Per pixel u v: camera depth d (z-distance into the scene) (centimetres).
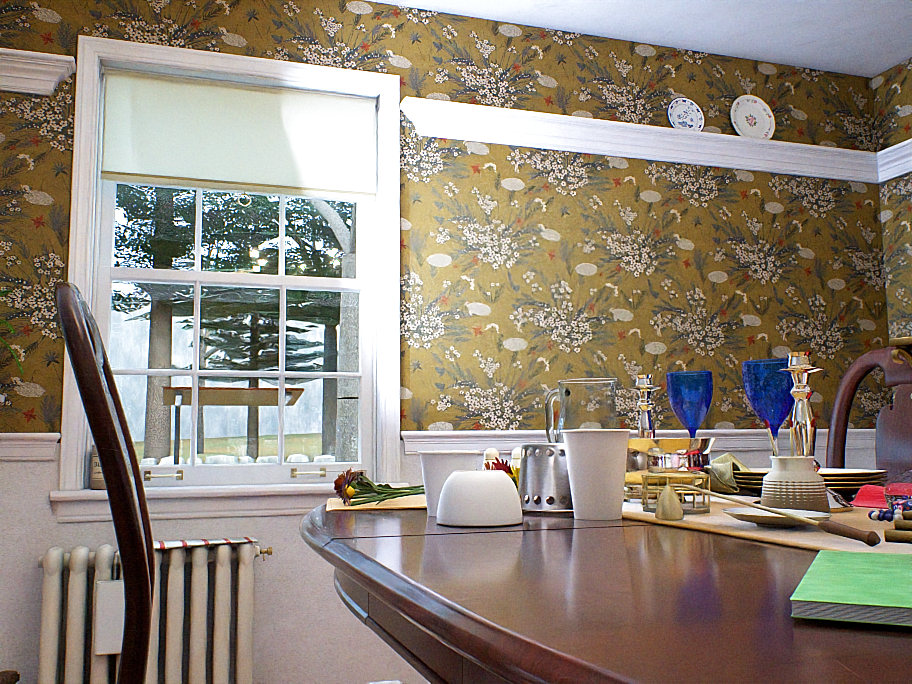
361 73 289.6
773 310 333.3
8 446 244.8
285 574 265.9
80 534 249.3
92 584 248.8
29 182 255.3
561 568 67.7
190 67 273.2
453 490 102.6
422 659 71.0
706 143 325.0
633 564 69.6
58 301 92.8
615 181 317.7
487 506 100.7
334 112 288.7
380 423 280.4
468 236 297.1
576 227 310.5
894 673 36.6
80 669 232.8
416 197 292.7
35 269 253.3
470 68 304.3
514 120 300.7
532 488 118.2
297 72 283.3
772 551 76.8
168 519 257.1
